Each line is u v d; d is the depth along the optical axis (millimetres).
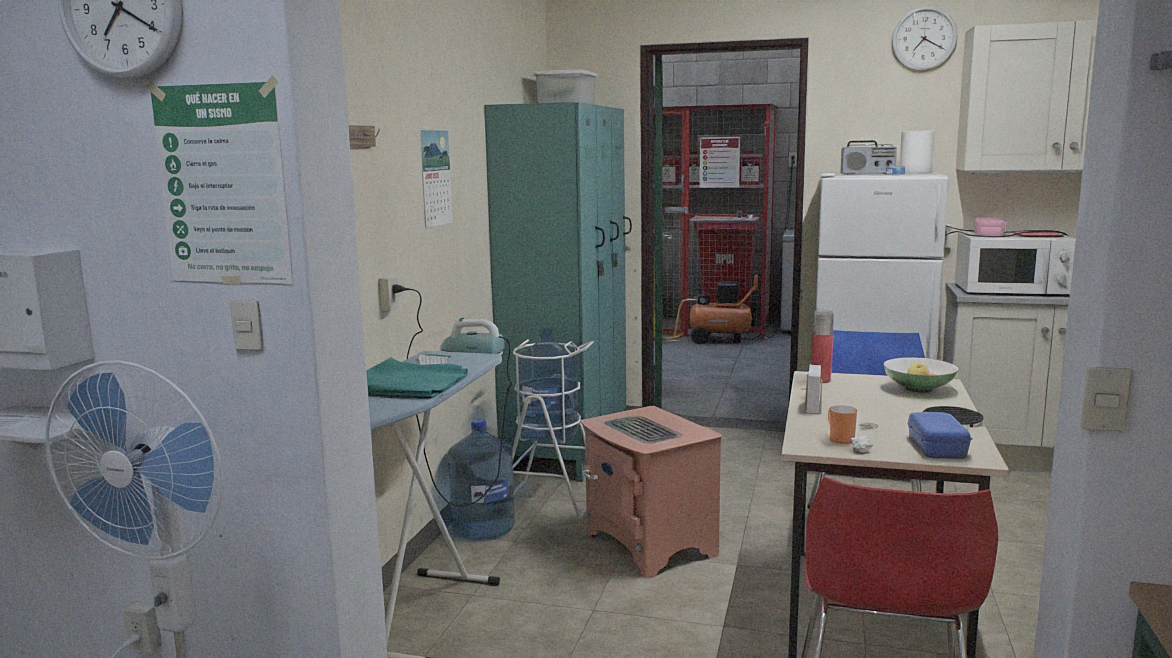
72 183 2087
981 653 2816
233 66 1912
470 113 3883
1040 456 4312
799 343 4860
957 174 4471
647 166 4907
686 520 3386
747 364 6505
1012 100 4074
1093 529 1649
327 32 2011
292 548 2145
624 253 4918
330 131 2040
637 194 4920
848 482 4237
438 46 3543
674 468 3310
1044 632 1867
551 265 4106
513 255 4145
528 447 4336
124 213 2067
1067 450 1751
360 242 3012
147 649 2286
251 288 2020
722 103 7783
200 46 1922
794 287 4836
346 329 2144
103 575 2325
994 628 2958
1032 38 3993
